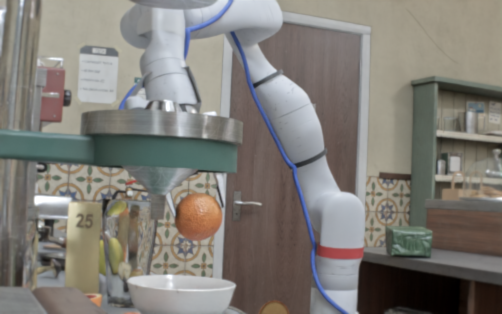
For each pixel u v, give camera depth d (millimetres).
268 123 1363
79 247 926
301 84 3789
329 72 3865
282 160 3725
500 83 4387
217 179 1011
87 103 3287
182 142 558
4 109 553
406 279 2536
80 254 924
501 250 2216
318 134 1368
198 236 987
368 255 2280
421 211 3920
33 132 555
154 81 1031
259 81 1353
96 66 3309
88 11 3301
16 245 551
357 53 3947
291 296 3722
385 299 2494
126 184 3244
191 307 834
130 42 1097
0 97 556
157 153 553
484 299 1844
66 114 3244
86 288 917
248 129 3649
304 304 3753
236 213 3600
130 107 989
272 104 1350
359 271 2451
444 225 2493
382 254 2209
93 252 928
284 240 3715
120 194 3341
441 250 2450
